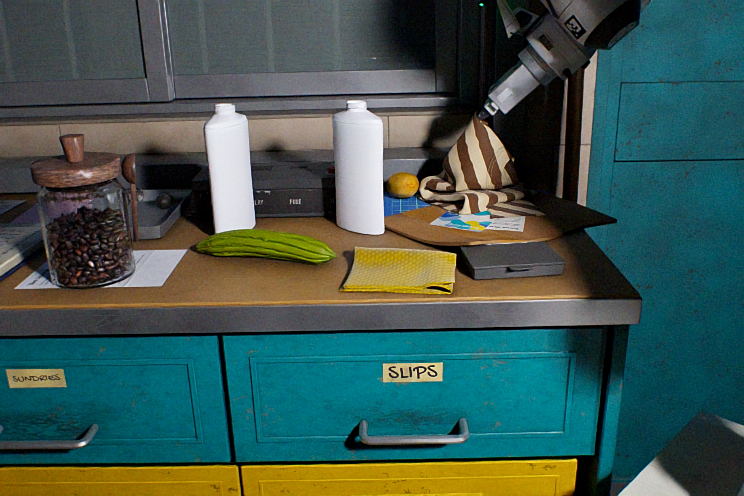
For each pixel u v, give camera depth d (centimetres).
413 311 79.1
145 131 128.9
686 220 152.5
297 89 136.7
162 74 132.2
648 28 139.1
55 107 133.4
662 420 169.6
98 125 128.5
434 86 136.4
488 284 82.3
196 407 85.3
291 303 79.1
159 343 82.6
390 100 132.9
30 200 121.0
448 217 104.1
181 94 137.0
